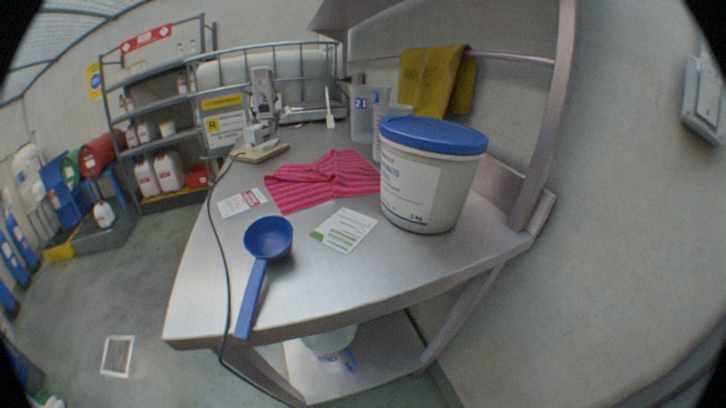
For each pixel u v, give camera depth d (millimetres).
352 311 237
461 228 359
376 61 860
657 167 118
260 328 203
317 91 1248
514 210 347
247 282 228
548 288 337
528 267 386
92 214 1382
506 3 262
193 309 205
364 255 303
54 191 833
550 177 314
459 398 644
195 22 1296
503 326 458
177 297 213
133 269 1167
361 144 712
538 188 298
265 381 345
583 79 199
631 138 152
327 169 506
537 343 353
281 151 634
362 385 660
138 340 754
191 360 785
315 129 878
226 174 510
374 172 526
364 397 782
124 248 1323
